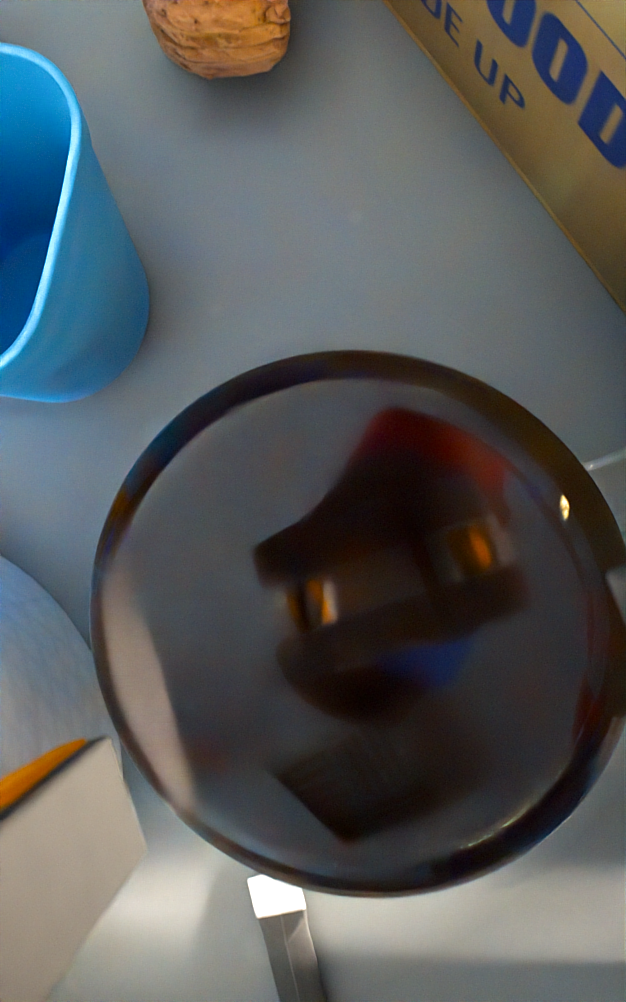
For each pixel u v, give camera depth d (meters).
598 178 0.202
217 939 0.241
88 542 0.267
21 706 0.204
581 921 0.218
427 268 0.252
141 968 0.245
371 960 0.230
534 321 0.243
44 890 0.055
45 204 0.264
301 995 0.227
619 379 0.235
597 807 0.221
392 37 0.264
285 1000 0.228
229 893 0.242
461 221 0.252
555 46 0.184
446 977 0.225
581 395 0.237
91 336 0.214
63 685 0.231
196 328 0.267
